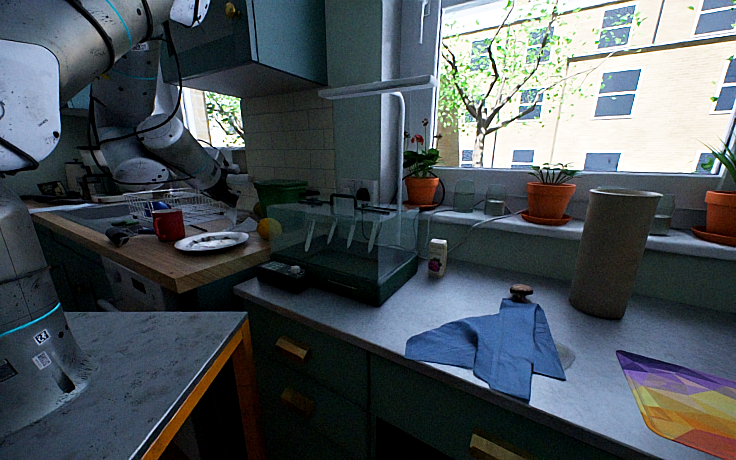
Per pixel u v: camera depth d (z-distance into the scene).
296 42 0.832
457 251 0.885
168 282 0.643
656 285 0.652
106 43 0.351
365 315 0.572
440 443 0.478
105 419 0.341
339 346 0.556
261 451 0.657
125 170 0.594
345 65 0.938
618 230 0.521
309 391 0.648
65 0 0.312
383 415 0.536
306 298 0.638
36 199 1.522
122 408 0.356
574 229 0.692
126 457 0.298
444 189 0.945
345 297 0.644
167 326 0.526
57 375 0.362
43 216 1.216
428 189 0.899
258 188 0.975
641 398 0.379
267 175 1.257
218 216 1.269
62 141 1.798
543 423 0.362
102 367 0.424
